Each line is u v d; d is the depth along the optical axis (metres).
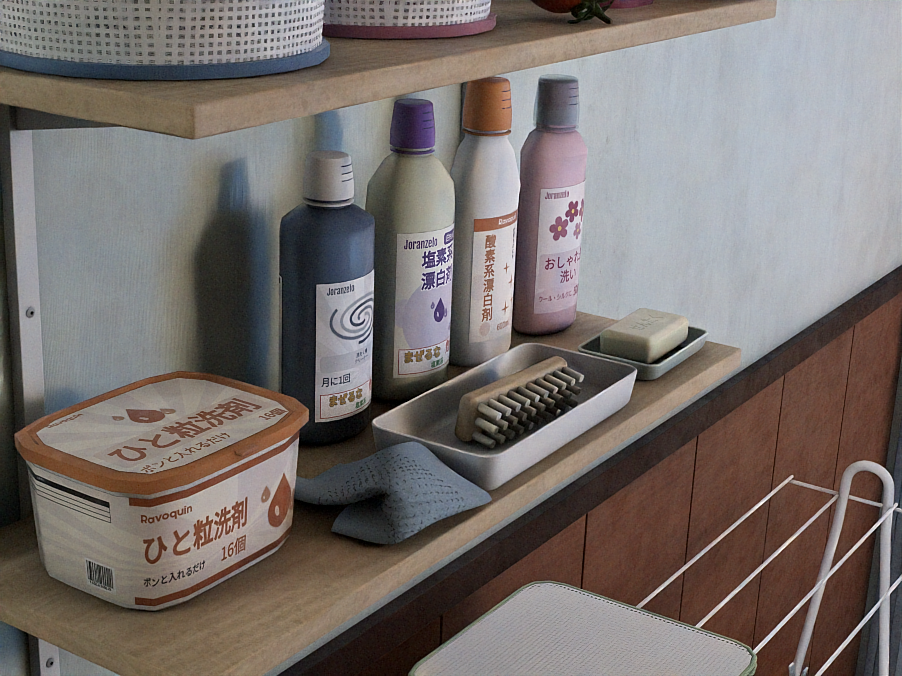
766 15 1.393
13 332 1.065
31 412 1.086
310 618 0.978
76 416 1.026
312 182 1.195
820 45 2.281
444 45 1.019
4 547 1.052
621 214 1.837
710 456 2.236
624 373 1.358
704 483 2.238
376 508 1.104
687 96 1.924
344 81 0.888
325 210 1.200
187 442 0.992
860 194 2.588
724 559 2.381
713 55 1.964
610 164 1.785
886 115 2.619
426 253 1.299
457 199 1.384
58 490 0.972
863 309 2.681
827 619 2.949
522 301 1.514
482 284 1.406
